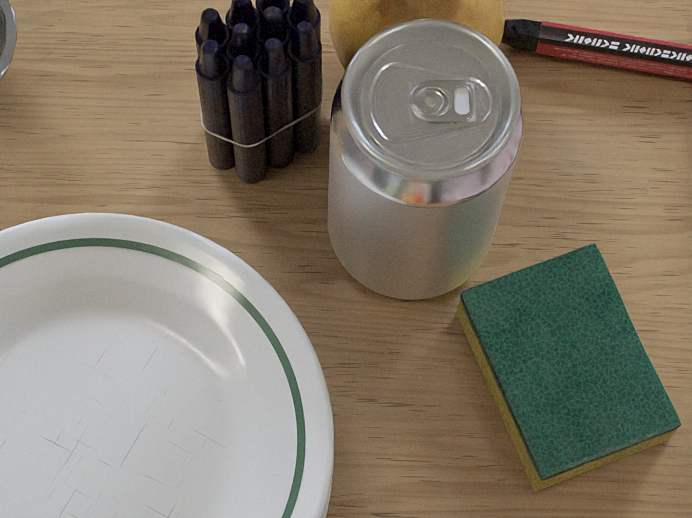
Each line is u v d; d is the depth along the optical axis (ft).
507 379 2.025
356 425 2.081
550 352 2.037
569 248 2.168
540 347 2.040
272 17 1.912
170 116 2.224
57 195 2.182
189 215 2.175
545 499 2.052
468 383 2.102
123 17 2.275
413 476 2.060
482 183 1.807
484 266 2.157
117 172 2.195
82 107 2.227
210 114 2.031
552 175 2.204
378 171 1.795
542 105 2.239
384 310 2.134
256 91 1.937
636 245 2.171
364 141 1.769
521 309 2.056
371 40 1.811
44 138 2.210
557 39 2.224
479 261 2.095
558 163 2.210
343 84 1.794
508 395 2.019
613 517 2.046
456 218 1.856
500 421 2.086
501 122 1.800
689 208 2.191
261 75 1.945
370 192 1.822
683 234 2.178
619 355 2.038
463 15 2.053
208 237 2.165
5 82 2.238
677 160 2.214
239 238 2.165
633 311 2.139
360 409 2.088
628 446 2.000
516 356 2.035
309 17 1.948
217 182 2.192
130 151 2.206
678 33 2.280
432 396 2.096
